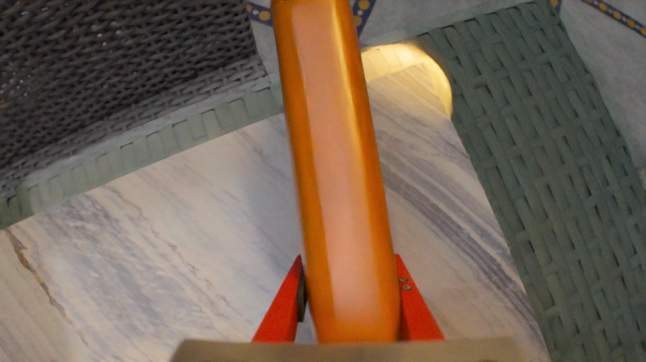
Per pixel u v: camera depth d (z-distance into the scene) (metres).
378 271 0.149
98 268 0.250
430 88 0.276
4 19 0.376
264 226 0.257
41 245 0.253
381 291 0.147
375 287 0.147
